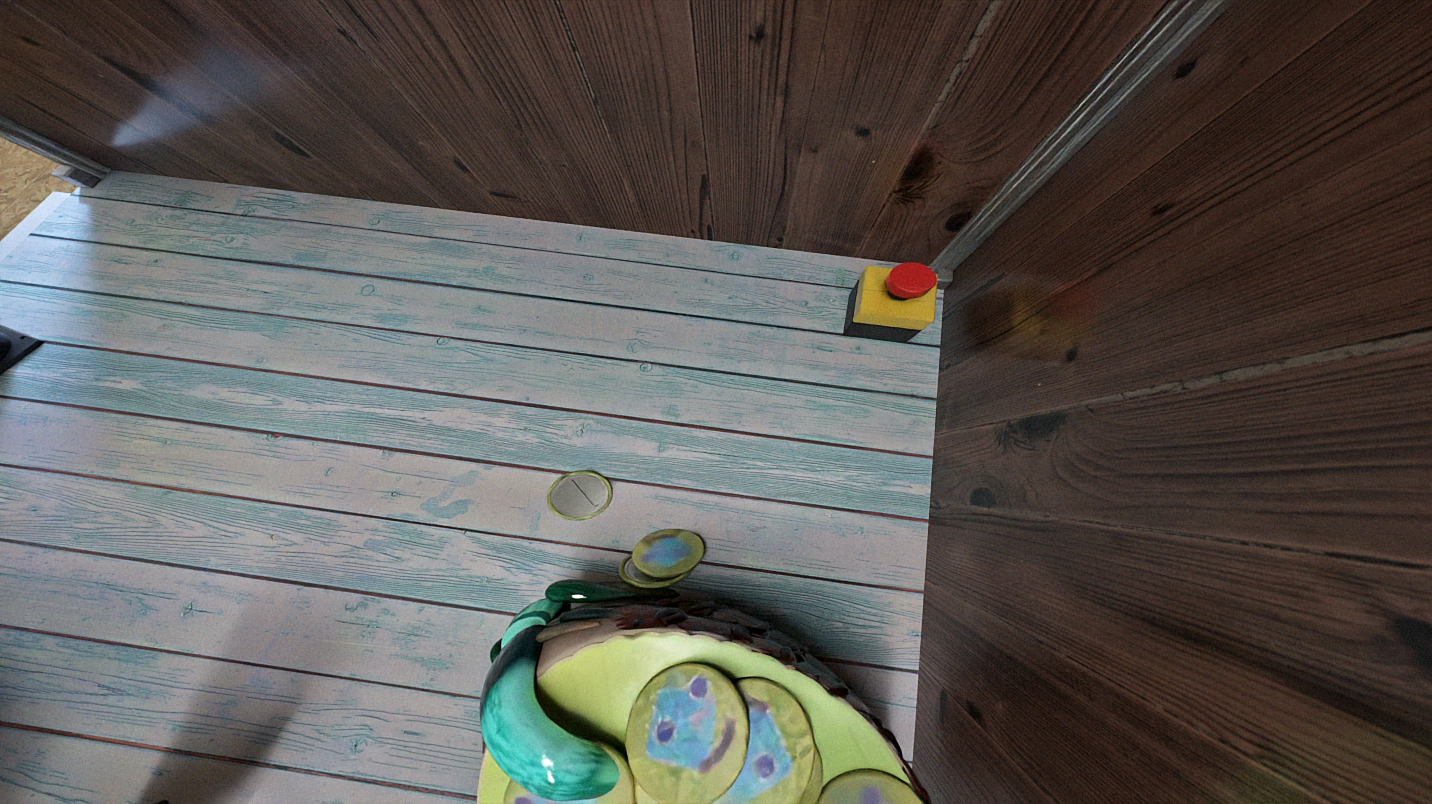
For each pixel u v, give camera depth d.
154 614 0.277
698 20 0.202
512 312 0.361
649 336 0.356
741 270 0.381
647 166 0.306
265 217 0.392
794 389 0.341
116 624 0.274
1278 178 0.131
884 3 0.185
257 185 0.401
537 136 0.291
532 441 0.322
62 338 0.345
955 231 0.332
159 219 0.389
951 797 0.214
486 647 0.274
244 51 0.253
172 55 0.263
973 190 0.287
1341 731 0.093
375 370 0.340
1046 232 0.244
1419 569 0.088
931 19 0.188
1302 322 0.117
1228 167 0.147
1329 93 0.122
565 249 0.386
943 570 0.271
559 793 0.138
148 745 0.252
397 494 0.306
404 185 0.369
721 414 0.333
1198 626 0.125
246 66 0.264
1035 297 0.240
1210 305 0.142
